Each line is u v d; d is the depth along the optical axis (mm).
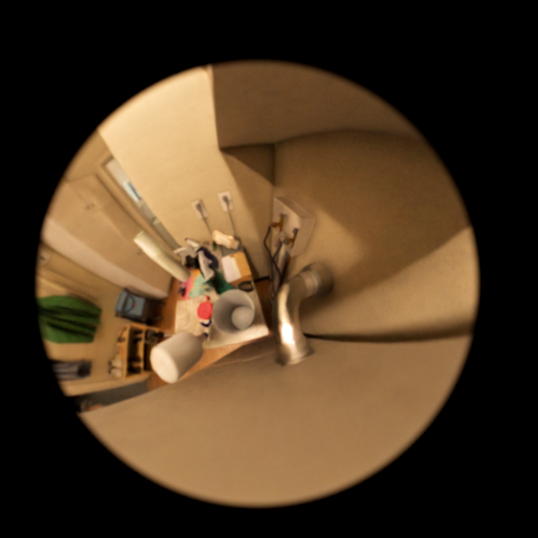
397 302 122
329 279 313
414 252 78
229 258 514
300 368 171
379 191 97
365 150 73
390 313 139
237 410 90
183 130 156
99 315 536
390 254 123
